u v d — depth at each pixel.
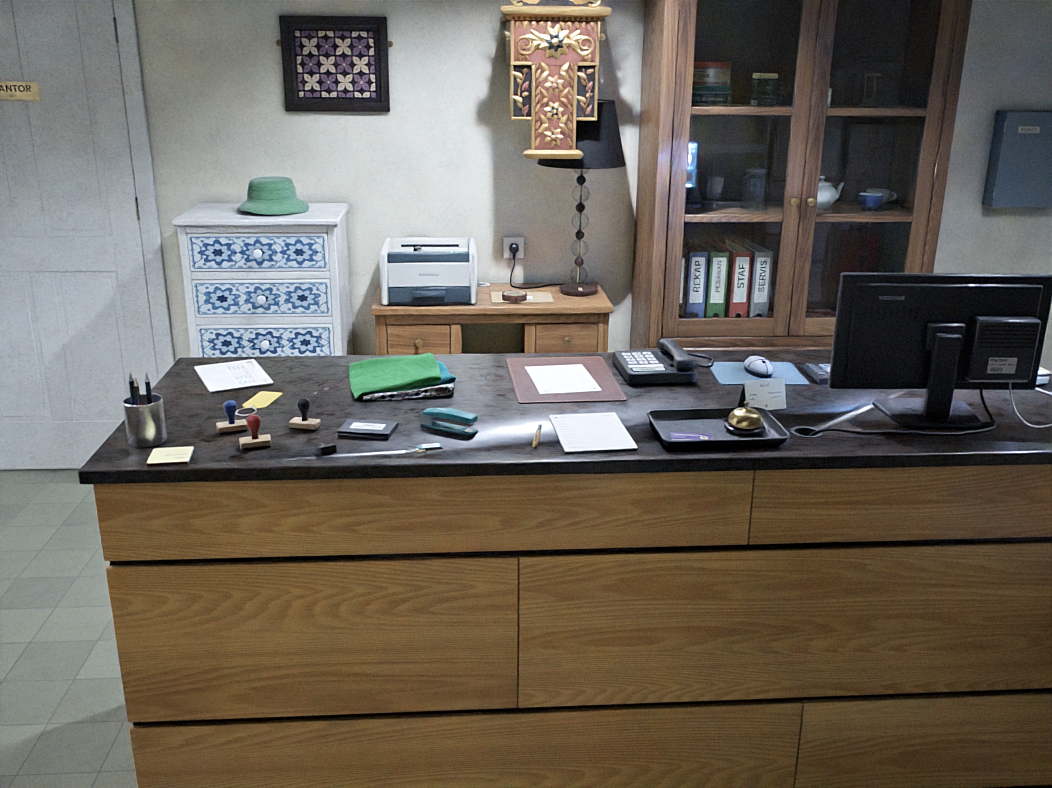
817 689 2.212
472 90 3.876
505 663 2.131
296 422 2.100
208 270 3.635
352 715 2.161
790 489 2.043
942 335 2.119
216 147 3.878
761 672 2.186
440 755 2.197
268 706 2.124
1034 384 2.201
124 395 4.169
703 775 2.268
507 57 3.708
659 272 3.746
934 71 3.574
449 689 2.143
